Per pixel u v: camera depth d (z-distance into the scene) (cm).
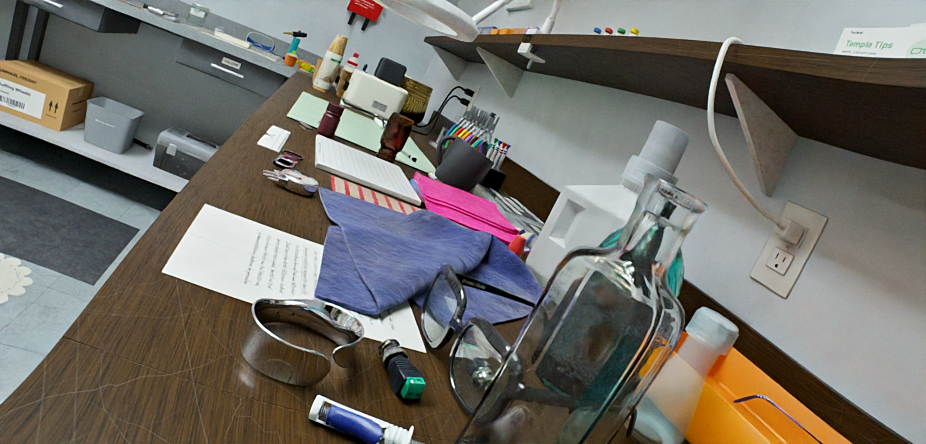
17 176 169.2
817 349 44.6
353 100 151.6
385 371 27.8
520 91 144.0
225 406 18.9
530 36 98.9
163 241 28.5
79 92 193.2
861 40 35.2
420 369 29.8
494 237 56.3
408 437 20.8
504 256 54.5
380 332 31.7
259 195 44.7
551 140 117.6
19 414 13.0
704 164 70.7
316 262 37.1
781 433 42.1
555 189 105.3
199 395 18.7
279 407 20.7
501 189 128.9
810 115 45.6
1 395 88.6
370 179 68.3
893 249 40.2
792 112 48.5
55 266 135.5
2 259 124.3
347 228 43.8
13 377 93.7
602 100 102.9
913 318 36.8
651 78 73.6
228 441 17.2
